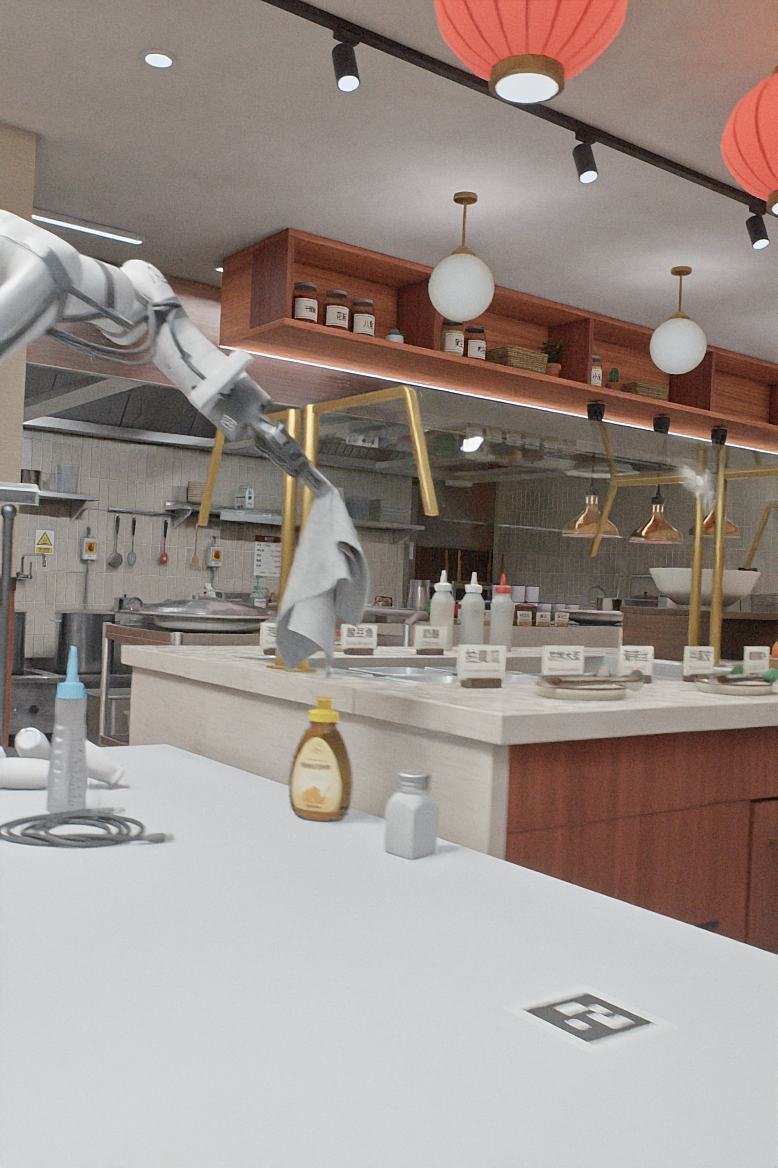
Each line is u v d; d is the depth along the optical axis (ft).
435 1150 1.931
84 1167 1.824
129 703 15.827
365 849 4.127
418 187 12.586
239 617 9.556
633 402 18.655
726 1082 2.259
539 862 4.554
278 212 13.649
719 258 14.677
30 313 3.163
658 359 15.103
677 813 5.103
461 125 10.861
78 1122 1.973
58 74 10.149
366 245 14.806
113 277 3.904
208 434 24.337
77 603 23.094
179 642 9.013
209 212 13.765
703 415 19.633
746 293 16.268
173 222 14.214
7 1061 2.205
